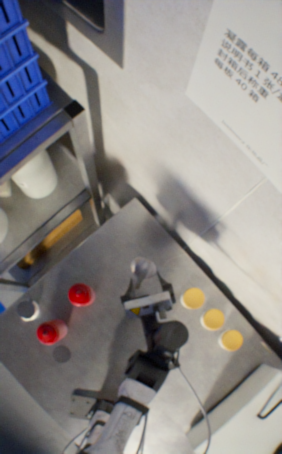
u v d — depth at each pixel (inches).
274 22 10.94
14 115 24.52
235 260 33.37
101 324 41.31
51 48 31.57
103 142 41.33
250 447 33.67
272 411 32.97
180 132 24.14
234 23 12.57
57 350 40.57
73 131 29.06
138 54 20.63
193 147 24.22
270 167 18.17
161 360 28.85
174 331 28.70
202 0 13.00
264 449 33.63
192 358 40.95
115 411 26.45
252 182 21.09
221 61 15.10
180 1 14.06
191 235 39.60
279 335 38.13
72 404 39.16
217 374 40.69
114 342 41.00
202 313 41.67
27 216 45.90
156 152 30.43
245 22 12.07
